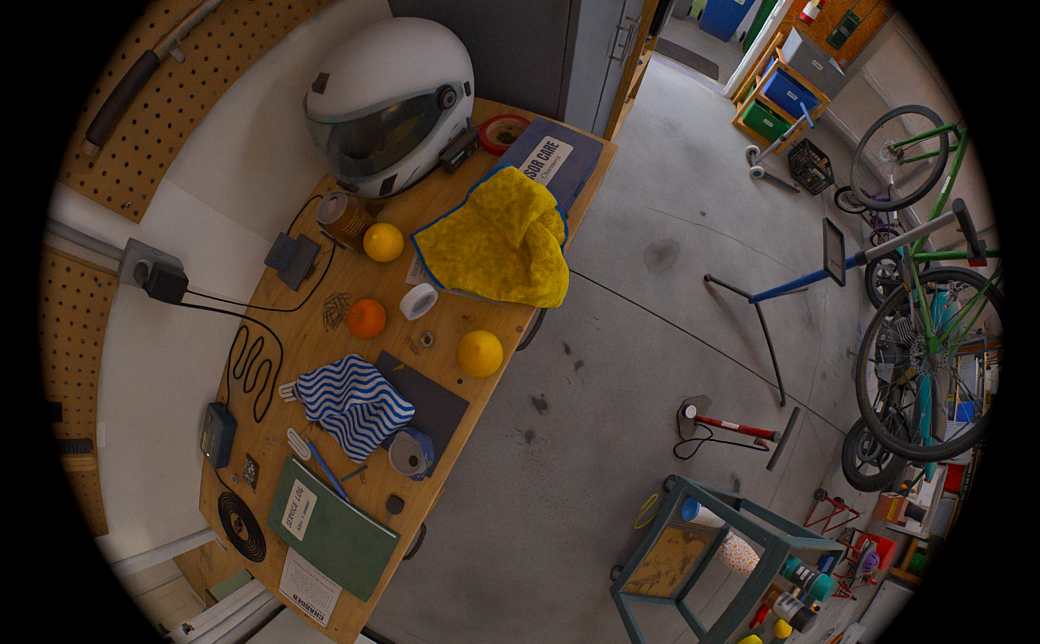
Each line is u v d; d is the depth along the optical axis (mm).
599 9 319
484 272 423
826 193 1532
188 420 317
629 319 1328
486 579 1063
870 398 1159
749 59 1251
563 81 425
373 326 379
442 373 406
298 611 289
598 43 422
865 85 654
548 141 412
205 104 169
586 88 533
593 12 309
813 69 796
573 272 1389
